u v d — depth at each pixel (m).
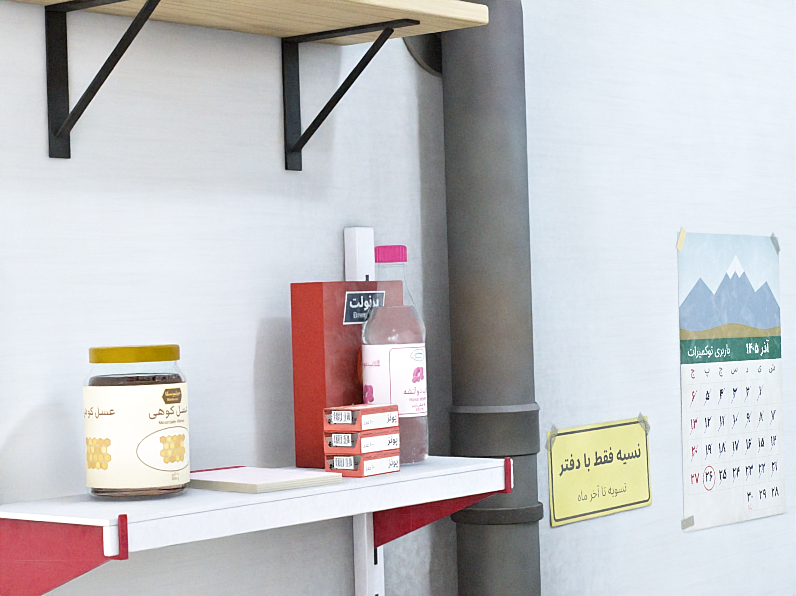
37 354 1.661
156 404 1.593
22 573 1.544
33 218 1.662
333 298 1.856
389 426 1.780
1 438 1.627
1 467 1.626
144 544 1.487
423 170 2.107
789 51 2.823
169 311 1.790
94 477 1.601
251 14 1.763
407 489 1.752
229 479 1.669
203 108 1.834
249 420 1.873
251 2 1.693
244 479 1.665
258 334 1.887
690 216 2.575
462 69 2.064
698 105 2.601
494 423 2.052
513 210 2.062
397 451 1.791
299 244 1.939
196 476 1.709
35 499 1.655
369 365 1.848
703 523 2.579
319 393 1.848
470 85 2.061
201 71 1.833
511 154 2.063
